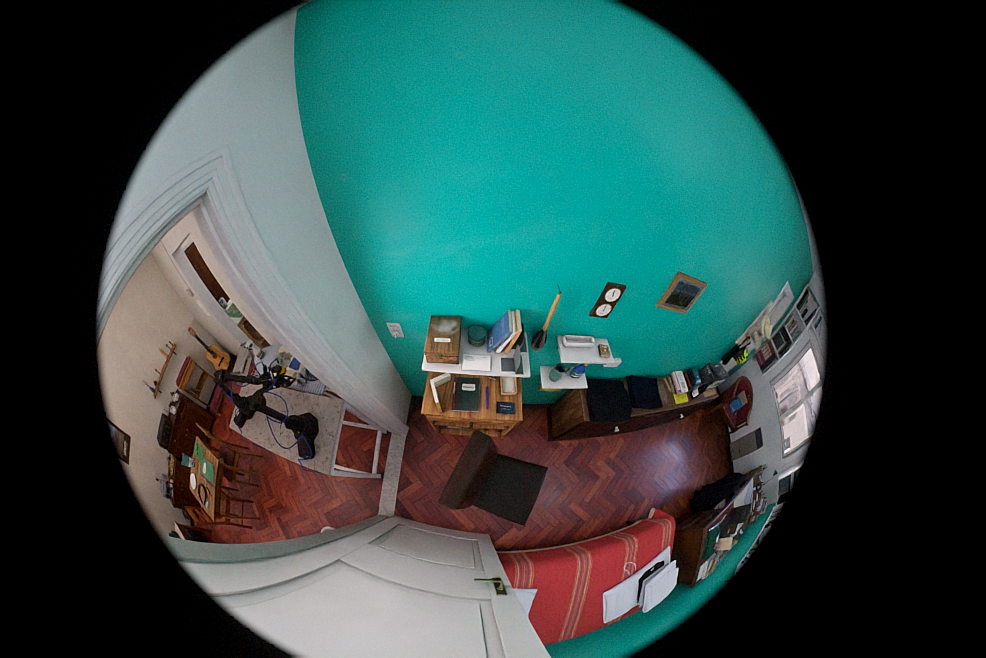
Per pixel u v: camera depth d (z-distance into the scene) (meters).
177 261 0.638
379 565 0.478
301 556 0.299
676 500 1.013
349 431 1.826
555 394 1.730
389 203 0.598
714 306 0.671
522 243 0.686
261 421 0.968
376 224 0.662
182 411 0.913
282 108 0.208
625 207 0.491
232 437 1.498
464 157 0.472
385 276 0.859
